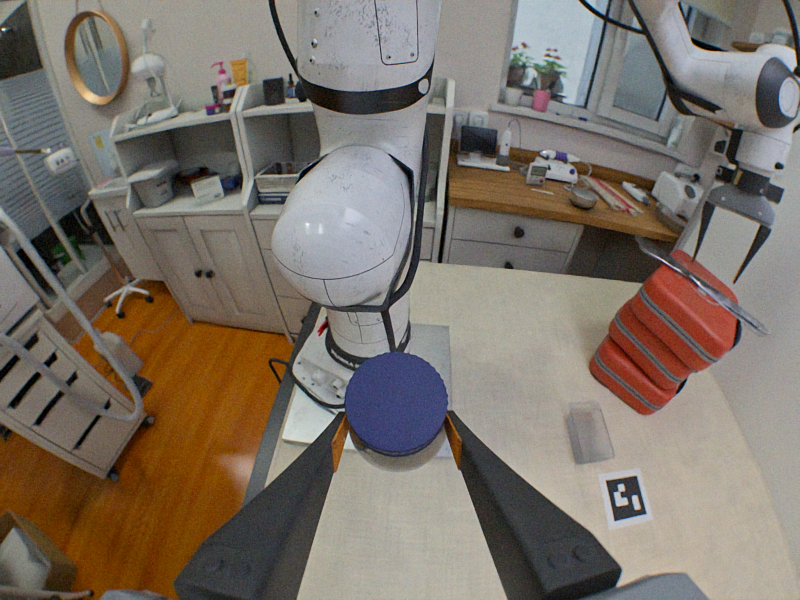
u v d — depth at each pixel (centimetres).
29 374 46.6
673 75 25.9
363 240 18.1
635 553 29.4
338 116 23.0
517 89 97.9
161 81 82.4
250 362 131.6
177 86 93.2
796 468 26.7
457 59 90.9
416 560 31.1
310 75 17.0
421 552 31.9
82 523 59.0
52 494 60.9
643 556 28.8
